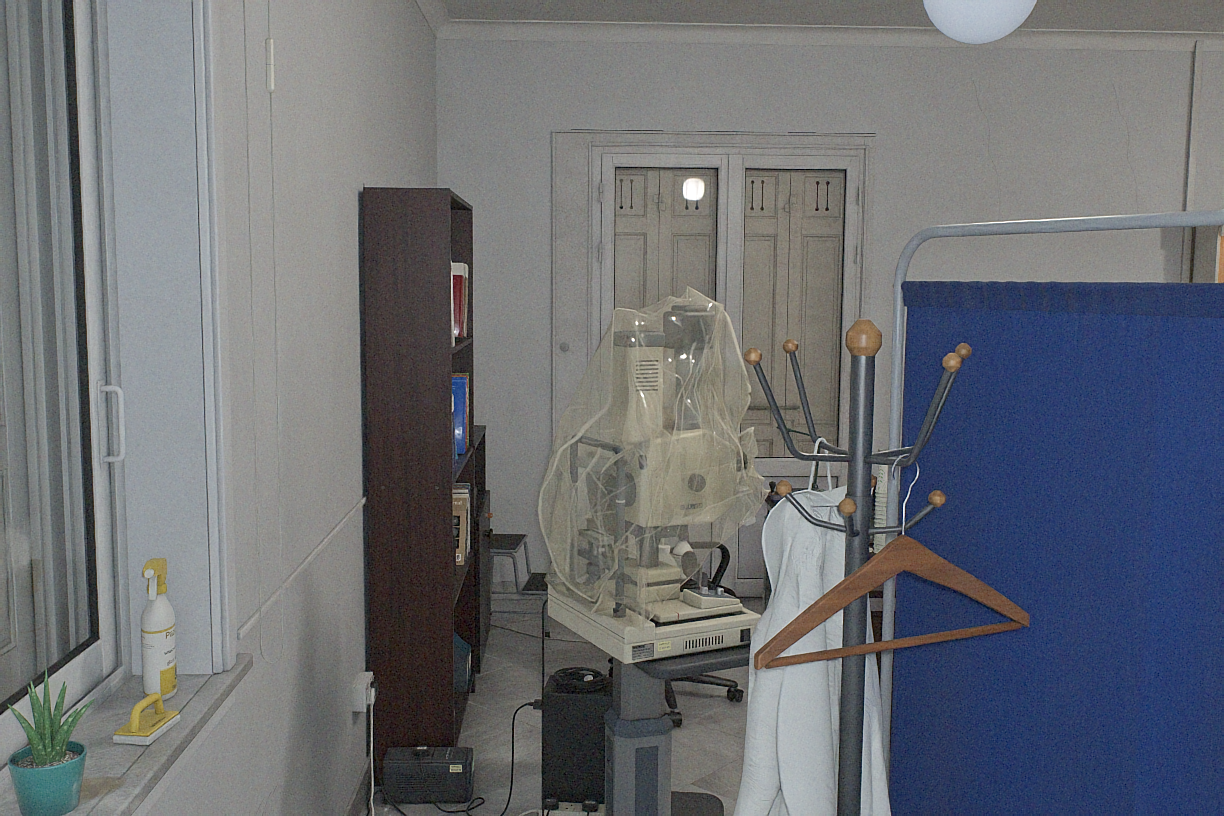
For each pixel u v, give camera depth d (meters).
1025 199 6.211
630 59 6.049
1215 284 1.430
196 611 2.227
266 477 2.643
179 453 2.193
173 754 1.890
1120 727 1.589
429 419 3.857
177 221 2.146
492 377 6.200
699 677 4.800
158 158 2.133
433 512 3.892
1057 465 1.680
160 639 2.079
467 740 4.393
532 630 5.773
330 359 3.354
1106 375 1.592
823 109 6.117
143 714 1.981
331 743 3.387
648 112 6.082
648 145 6.087
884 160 6.158
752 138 6.105
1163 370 1.509
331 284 3.365
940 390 1.417
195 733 2.001
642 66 6.056
